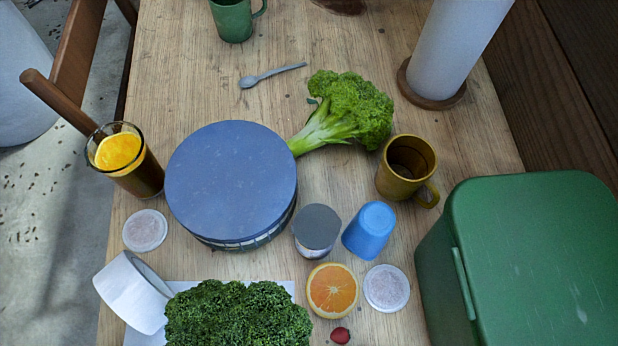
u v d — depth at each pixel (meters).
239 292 0.380
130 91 0.663
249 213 0.495
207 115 0.646
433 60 0.581
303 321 0.369
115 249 0.544
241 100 0.662
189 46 0.711
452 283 0.400
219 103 0.658
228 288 0.383
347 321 0.513
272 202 0.502
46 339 1.159
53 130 1.480
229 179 0.515
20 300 1.205
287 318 0.361
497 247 0.356
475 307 0.334
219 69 0.690
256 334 0.335
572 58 0.506
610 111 0.452
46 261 1.262
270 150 0.536
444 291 0.428
